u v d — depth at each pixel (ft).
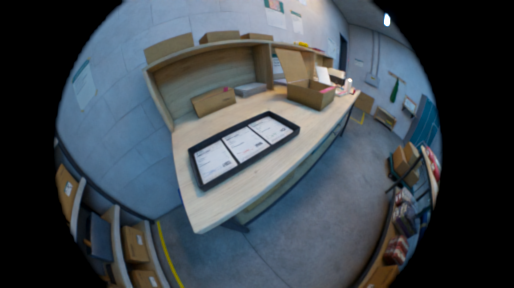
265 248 2.437
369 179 2.967
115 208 1.438
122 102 1.099
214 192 0.846
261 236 2.720
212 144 1.237
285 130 1.242
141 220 2.660
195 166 1.049
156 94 1.241
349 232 2.007
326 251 1.894
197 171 1.003
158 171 2.451
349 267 1.105
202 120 1.760
